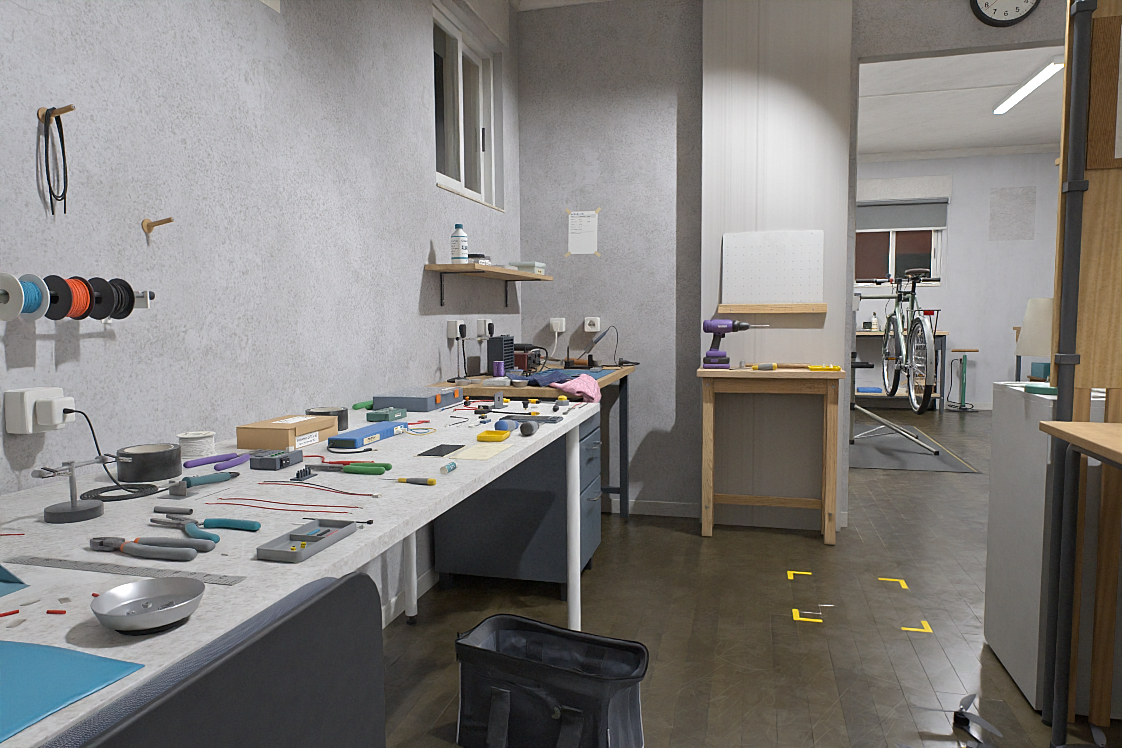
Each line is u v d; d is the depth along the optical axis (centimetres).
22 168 121.9
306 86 198.9
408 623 246.1
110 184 138.7
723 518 357.4
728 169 343.7
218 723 44.5
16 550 90.3
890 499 401.9
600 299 374.5
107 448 138.7
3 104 118.7
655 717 188.1
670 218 362.2
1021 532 198.5
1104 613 179.8
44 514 102.8
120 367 141.4
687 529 350.2
